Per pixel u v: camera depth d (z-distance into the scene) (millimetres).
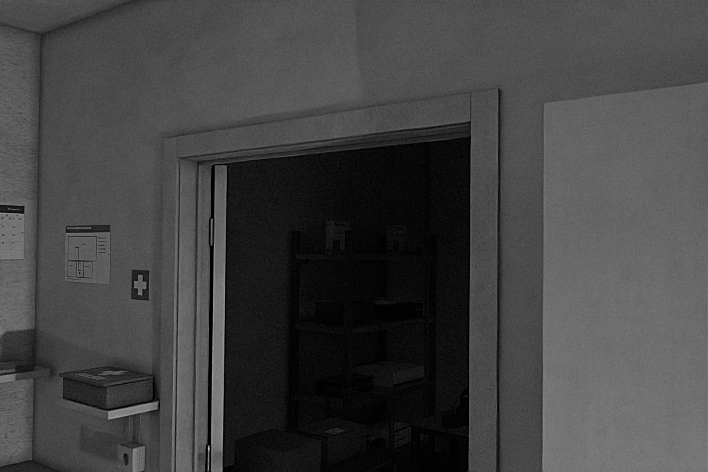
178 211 2132
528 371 1411
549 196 1247
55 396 2562
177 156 2125
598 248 1192
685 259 1107
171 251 2132
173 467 2111
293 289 3821
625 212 1166
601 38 1334
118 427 2306
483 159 1473
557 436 1228
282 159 3810
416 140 1670
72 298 2505
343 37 1738
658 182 1135
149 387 2155
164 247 2155
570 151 1226
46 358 2609
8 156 2592
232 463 3498
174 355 2117
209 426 2255
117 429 2310
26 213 2646
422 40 1590
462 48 1524
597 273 1192
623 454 1158
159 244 2190
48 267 2616
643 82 1284
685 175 1110
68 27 2567
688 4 1239
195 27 2104
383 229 4604
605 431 1177
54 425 2562
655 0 1274
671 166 1123
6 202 2585
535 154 1412
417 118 1580
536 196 1409
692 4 1234
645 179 1147
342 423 3353
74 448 2472
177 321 2125
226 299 3471
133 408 2085
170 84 2174
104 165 2396
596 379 1188
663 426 1121
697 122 1101
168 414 2122
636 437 1146
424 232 5032
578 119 1218
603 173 1190
